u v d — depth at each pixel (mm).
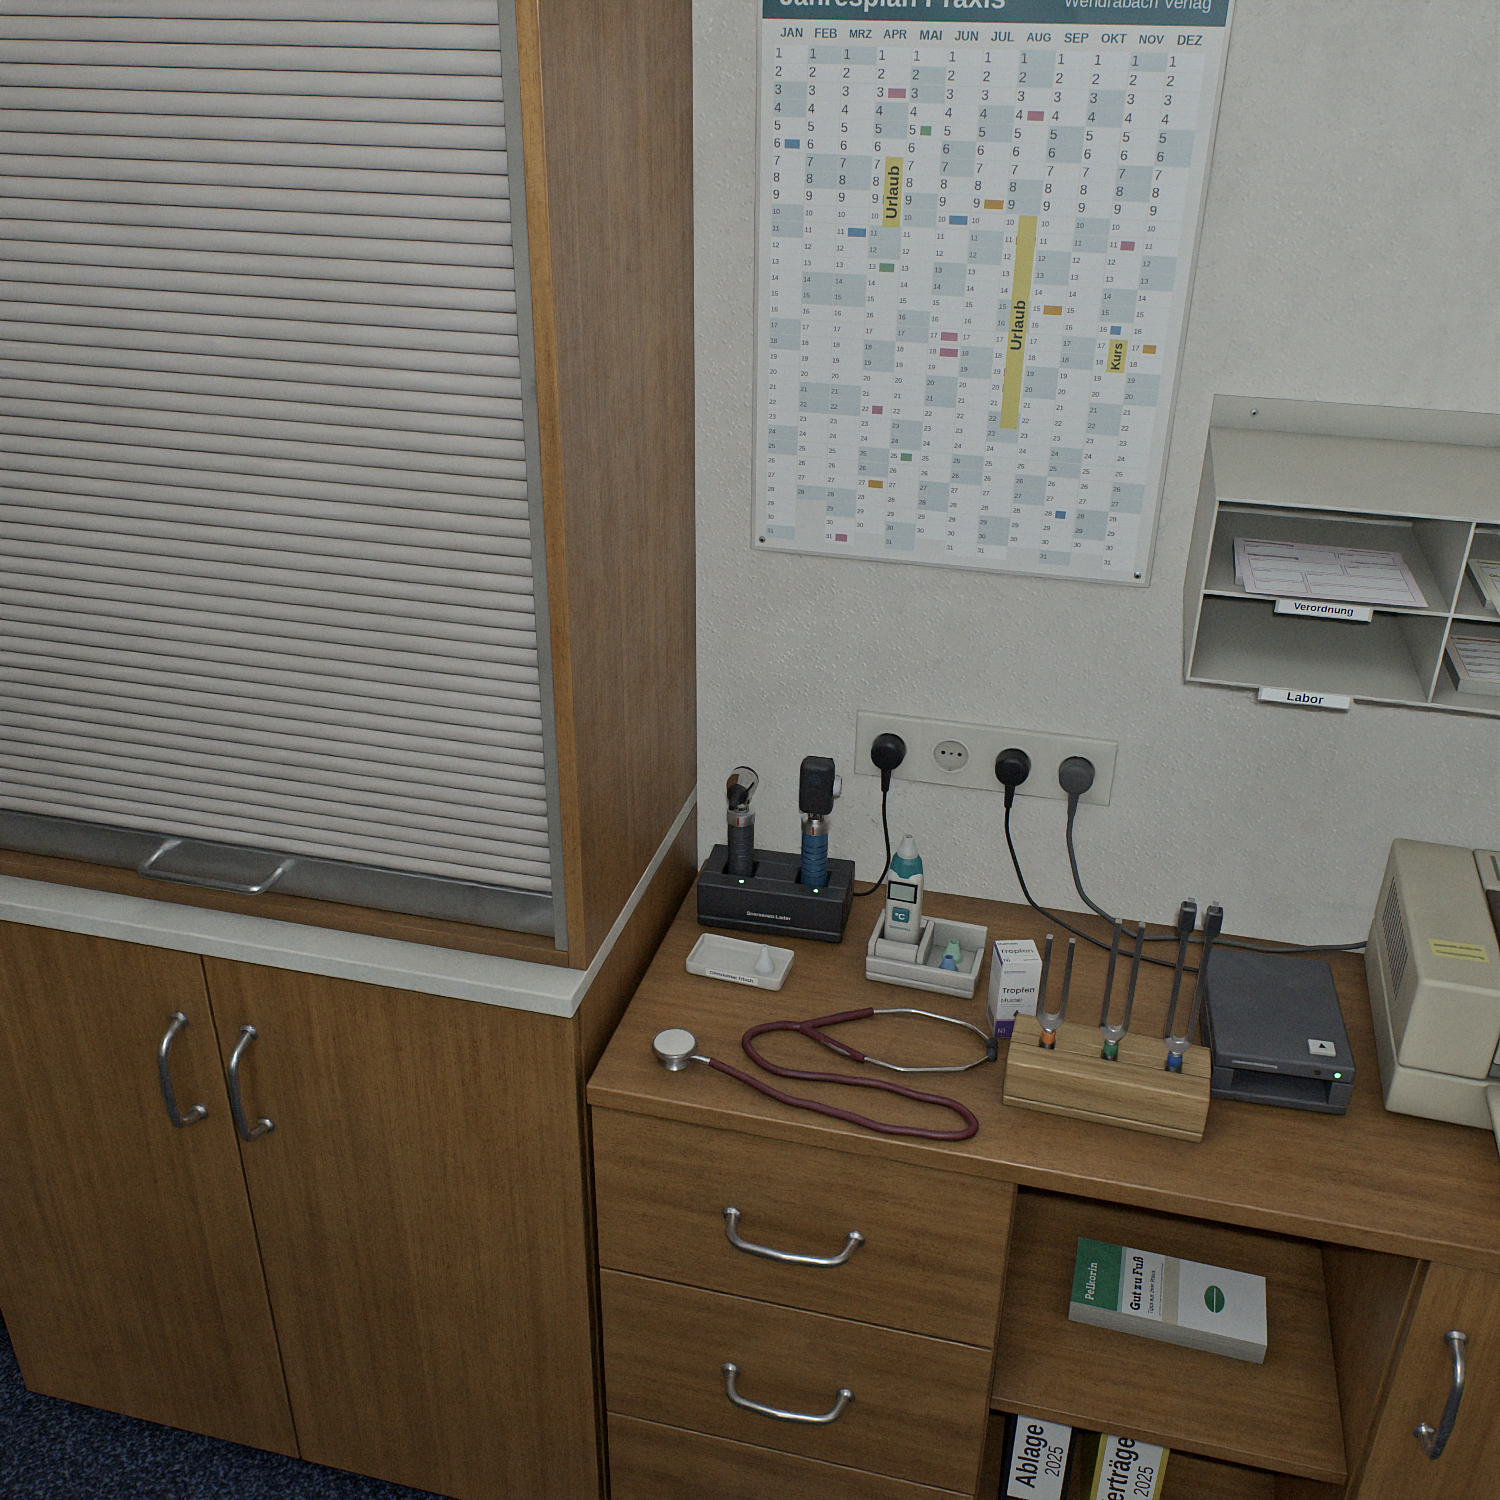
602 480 1318
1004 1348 1622
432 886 1477
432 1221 1618
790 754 1747
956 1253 1449
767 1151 1451
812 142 1424
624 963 1581
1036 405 1483
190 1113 1615
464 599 1321
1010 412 1493
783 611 1665
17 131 1227
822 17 1372
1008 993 1506
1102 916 1698
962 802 1719
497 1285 1640
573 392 1220
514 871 1447
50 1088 1679
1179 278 1397
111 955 1554
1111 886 1720
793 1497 1681
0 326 1313
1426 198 1323
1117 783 1658
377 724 1407
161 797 1519
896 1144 1396
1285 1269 1726
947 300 1459
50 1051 1649
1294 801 1615
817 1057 1503
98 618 1435
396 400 1249
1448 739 1541
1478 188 1310
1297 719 1572
